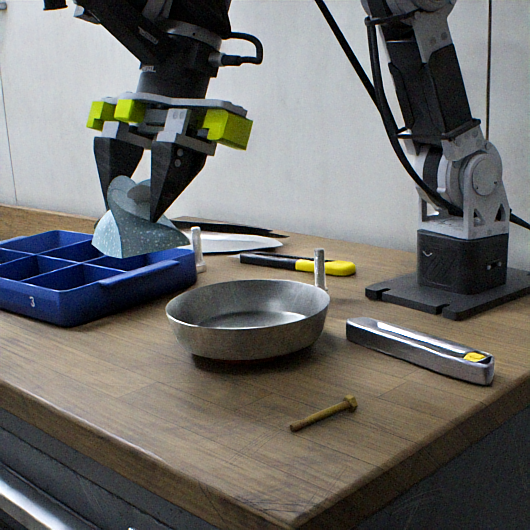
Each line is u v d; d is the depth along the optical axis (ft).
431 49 2.231
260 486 1.566
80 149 4.790
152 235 1.912
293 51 3.415
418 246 2.696
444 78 2.283
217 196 4.092
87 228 4.903
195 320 2.353
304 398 1.951
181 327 2.079
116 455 1.787
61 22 4.482
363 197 3.462
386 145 3.279
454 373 2.028
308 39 3.336
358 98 3.282
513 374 2.067
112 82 4.348
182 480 1.629
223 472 1.620
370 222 3.487
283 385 2.028
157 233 1.922
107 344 2.347
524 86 2.776
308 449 1.706
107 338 2.397
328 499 1.520
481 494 2.068
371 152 3.344
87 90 4.534
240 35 1.826
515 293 2.664
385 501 1.670
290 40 3.403
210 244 3.384
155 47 1.769
